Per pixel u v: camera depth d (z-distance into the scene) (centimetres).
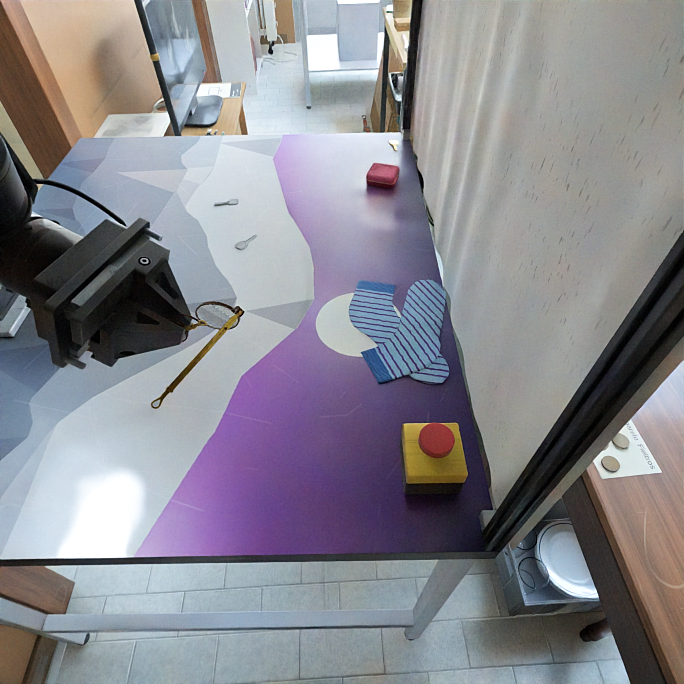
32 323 74.2
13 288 31.1
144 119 148.1
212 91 197.9
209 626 93.5
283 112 304.6
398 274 81.0
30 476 56.9
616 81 28.9
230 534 52.0
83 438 60.3
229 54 303.5
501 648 108.3
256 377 66.5
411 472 51.0
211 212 94.4
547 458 34.2
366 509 53.7
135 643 109.8
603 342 30.6
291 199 97.2
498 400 52.9
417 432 54.3
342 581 118.1
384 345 69.7
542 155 39.7
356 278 80.4
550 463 33.8
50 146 125.6
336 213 93.6
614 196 29.6
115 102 156.6
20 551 51.1
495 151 51.2
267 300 77.1
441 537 51.6
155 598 116.0
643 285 26.4
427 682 104.2
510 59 47.4
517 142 45.8
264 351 69.7
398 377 66.0
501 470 51.6
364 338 71.2
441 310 74.7
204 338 71.6
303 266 82.7
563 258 36.5
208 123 174.5
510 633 110.2
